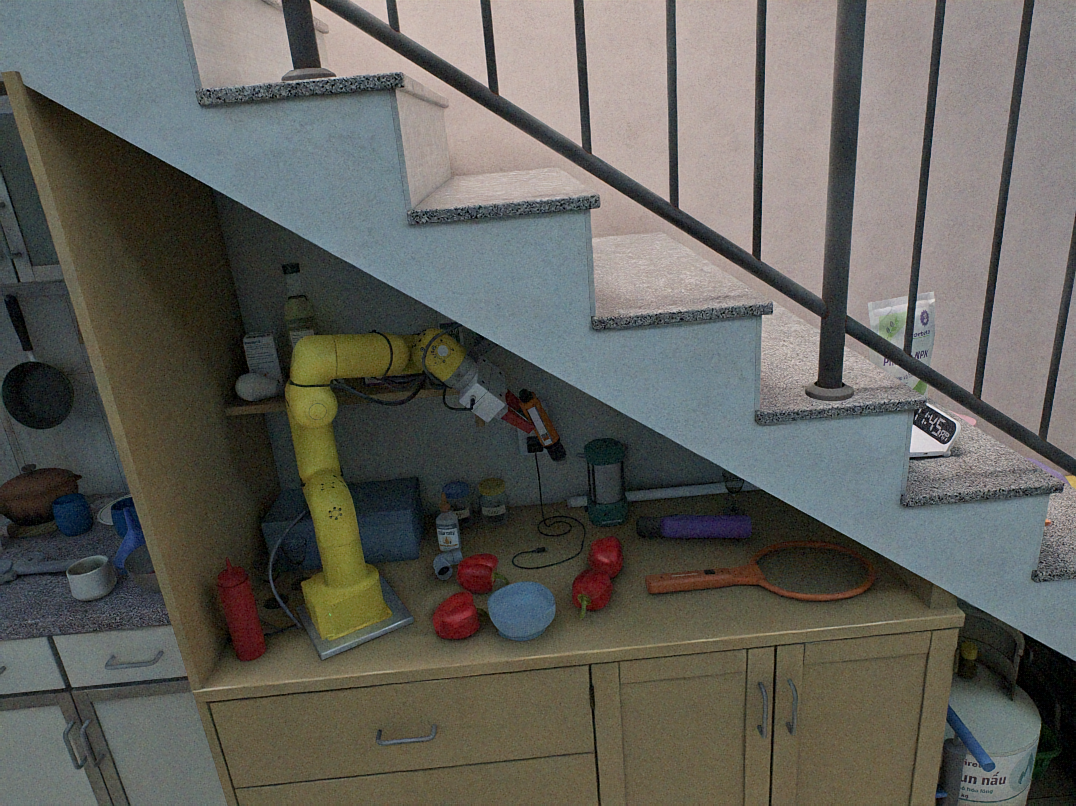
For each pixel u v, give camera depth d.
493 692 1.351
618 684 1.359
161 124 1.002
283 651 1.395
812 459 1.228
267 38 1.290
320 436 1.437
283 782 1.400
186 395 1.360
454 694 1.349
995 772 1.576
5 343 1.954
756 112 1.075
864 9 1.024
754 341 1.151
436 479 1.828
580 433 1.804
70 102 0.987
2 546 1.859
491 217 1.056
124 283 1.182
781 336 1.568
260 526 1.659
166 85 0.986
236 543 1.521
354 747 1.380
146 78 0.982
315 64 1.017
